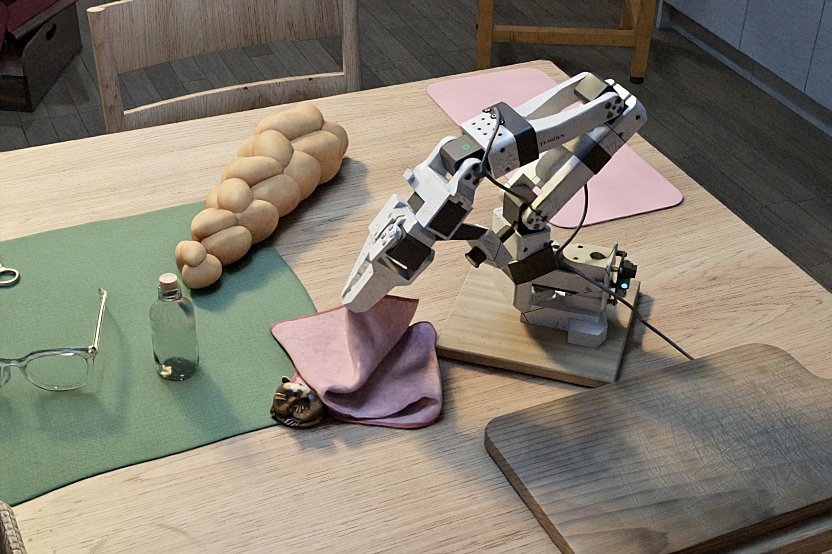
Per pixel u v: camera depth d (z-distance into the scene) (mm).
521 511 1000
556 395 1118
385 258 1066
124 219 1339
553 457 1026
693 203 1394
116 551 957
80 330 1180
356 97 1588
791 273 1284
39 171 1419
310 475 1028
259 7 1782
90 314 1201
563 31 3249
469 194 1042
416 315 1211
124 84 3248
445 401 1108
